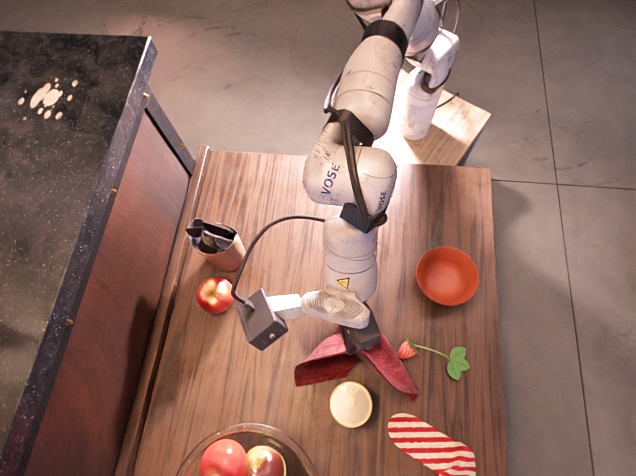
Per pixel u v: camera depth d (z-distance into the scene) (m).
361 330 0.543
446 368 0.799
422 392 0.785
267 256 0.908
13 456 0.479
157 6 2.033
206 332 0.851
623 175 1.540
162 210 0.848
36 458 0.548
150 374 0.804
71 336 0.598
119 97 0.653
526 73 1.748
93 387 0.662
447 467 0.732
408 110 1.079
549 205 1.510
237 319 0.858
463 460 0.716
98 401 0.678
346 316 0.490
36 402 0.508
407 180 0.962
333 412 0.699
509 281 1.410
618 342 1.316
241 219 0.947
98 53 0.692
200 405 0.798
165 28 1.972
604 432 1.221
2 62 0.697
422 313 0.842
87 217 0.576
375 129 0.465
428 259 0.853
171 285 0.872
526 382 1.285
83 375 0.634
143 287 0.796
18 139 0.632
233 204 0.963
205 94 1.802
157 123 0.787
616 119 1.636
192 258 0.917
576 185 1.537
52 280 0.539
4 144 0.629
